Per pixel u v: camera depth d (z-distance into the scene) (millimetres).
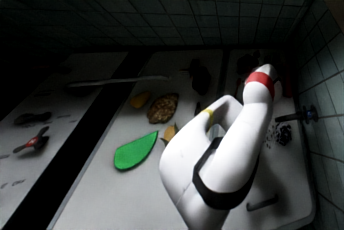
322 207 469
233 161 211
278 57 832
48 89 514
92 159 450
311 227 523
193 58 754
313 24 616
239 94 678
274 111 659
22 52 624
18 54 631
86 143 504
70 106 495
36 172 390
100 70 590
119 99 632
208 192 200
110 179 431
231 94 671
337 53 450
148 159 475
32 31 534
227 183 201
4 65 681
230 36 772
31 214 377
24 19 486
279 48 927
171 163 233
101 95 547
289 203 474
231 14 625
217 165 214
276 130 594
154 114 537
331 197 431
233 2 570
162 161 238
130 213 399
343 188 389
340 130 413
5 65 682
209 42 790
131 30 613
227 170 206
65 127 459
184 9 559
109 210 395
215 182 204
